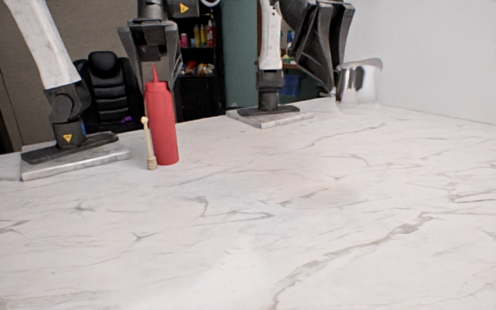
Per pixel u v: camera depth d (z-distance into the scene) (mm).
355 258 378
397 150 715
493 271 353
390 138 795
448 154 684
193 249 401
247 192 543
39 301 328
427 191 530
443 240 406
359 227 438
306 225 445
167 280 351
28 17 602
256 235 426
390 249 392
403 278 345
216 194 539
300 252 391
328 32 464
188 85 3311
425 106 1032
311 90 2363
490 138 776
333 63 493
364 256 381
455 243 400
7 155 747
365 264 368
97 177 616
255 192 542
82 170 651
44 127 2975
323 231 431
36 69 2805
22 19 603
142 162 684
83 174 631
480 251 385
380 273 353
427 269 358
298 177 594
